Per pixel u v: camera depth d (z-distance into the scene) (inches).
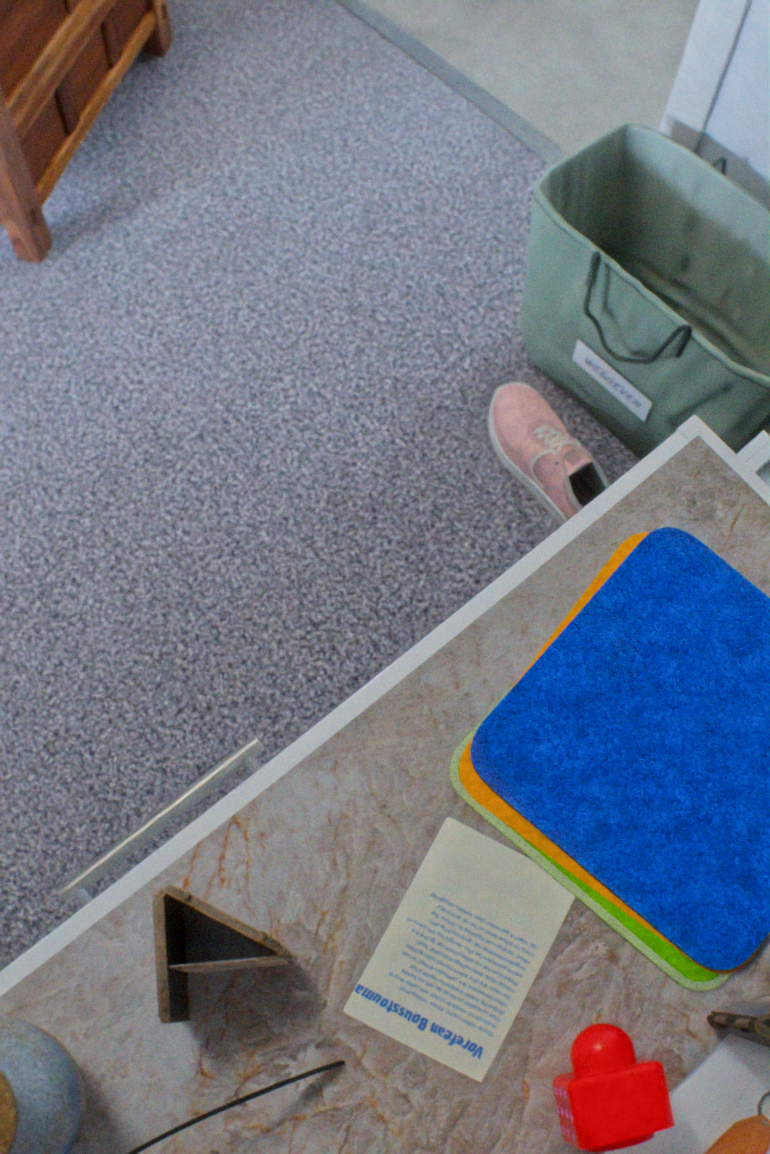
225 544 55.40
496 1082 19.40
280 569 54.97
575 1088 17.73
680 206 53.36
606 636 22.75
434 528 56.14
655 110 69.13
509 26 71.99
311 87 68.63
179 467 57.03
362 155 66.19
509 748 21.75
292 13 71.80
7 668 52.37
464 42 71.04
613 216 56.91
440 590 54.82
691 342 46.82
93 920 20.44
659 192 53.78
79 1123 16.96
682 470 24.70
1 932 47.32
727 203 50.64
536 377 59.98
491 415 57.43
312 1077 19.34
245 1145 18.76
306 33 70.91
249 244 63.03
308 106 67.87
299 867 20.94
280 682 52.67
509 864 21.08
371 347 60.36
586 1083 17.75
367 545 55.64
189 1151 18.66
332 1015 19.83
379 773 21.74
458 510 56.59
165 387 58.94
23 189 56.79
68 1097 16.61
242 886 20.75
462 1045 19.65
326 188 64.97
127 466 56.96
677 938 20.32
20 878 48.37
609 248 59.20
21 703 51.71
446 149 66.66
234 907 20.58
